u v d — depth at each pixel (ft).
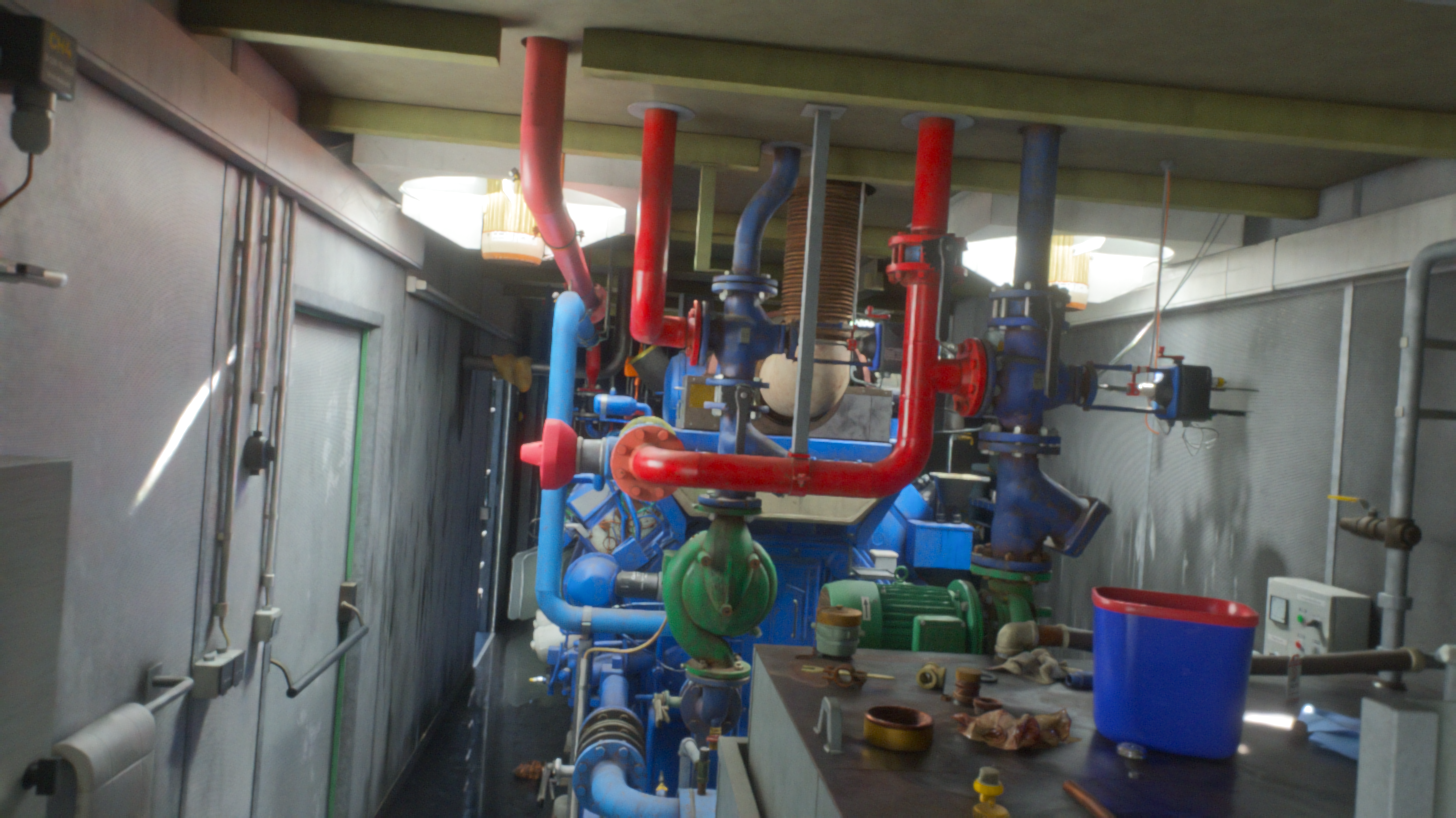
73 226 5.481
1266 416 10.317
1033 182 8.277
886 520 12.862
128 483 6.265
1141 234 10.284
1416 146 7.372
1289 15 5.880
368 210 10.509
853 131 8.786
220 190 7.313
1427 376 8.313
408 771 15.748
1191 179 9.621
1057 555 14.944
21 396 5.124
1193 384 8.336
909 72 7.002
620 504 12.281
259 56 7.879
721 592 9.147
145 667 6.675
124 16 5.488
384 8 6.653
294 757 10.581
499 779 15.905
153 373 6.486
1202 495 11.342
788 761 5.775
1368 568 8.806
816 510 11.380
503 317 23.272
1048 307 7.845
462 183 10.681
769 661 6.947
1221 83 7.045
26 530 4.107
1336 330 9.398
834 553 12.175
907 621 8.007
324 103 8.835
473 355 18.186
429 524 16.045
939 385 8.218
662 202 8.467
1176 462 11.915
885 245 13.048
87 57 5.183
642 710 12.024
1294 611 9.163
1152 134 8.316
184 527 7.099
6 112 4.867
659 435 8.614
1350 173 9.126
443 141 9.090
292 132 8.134
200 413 7.226
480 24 6.714
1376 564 8.719
